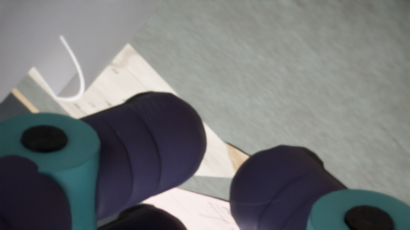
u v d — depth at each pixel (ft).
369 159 1.661
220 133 2.013
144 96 0.446
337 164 1.763
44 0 1.343
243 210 0.462
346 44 1.403
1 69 1.327
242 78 1.725
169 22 1.731
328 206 0.433
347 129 1.623
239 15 1.541
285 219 0.444
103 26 1.436
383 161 1.633
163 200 2.696
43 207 0.377
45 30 1.356
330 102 1.583
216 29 1.633
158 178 0.428
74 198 0.397
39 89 2.608
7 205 0.366
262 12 1.485
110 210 0.418
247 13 1.518
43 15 1.347
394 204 0.440
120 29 1.480
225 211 2.411
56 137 0.401
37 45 1.354
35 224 0.372
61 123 0.412
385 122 1.518
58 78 1.631
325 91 1.563
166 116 0.430
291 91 1.642
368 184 1.747
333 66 1.480
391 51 1.342
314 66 1.518
